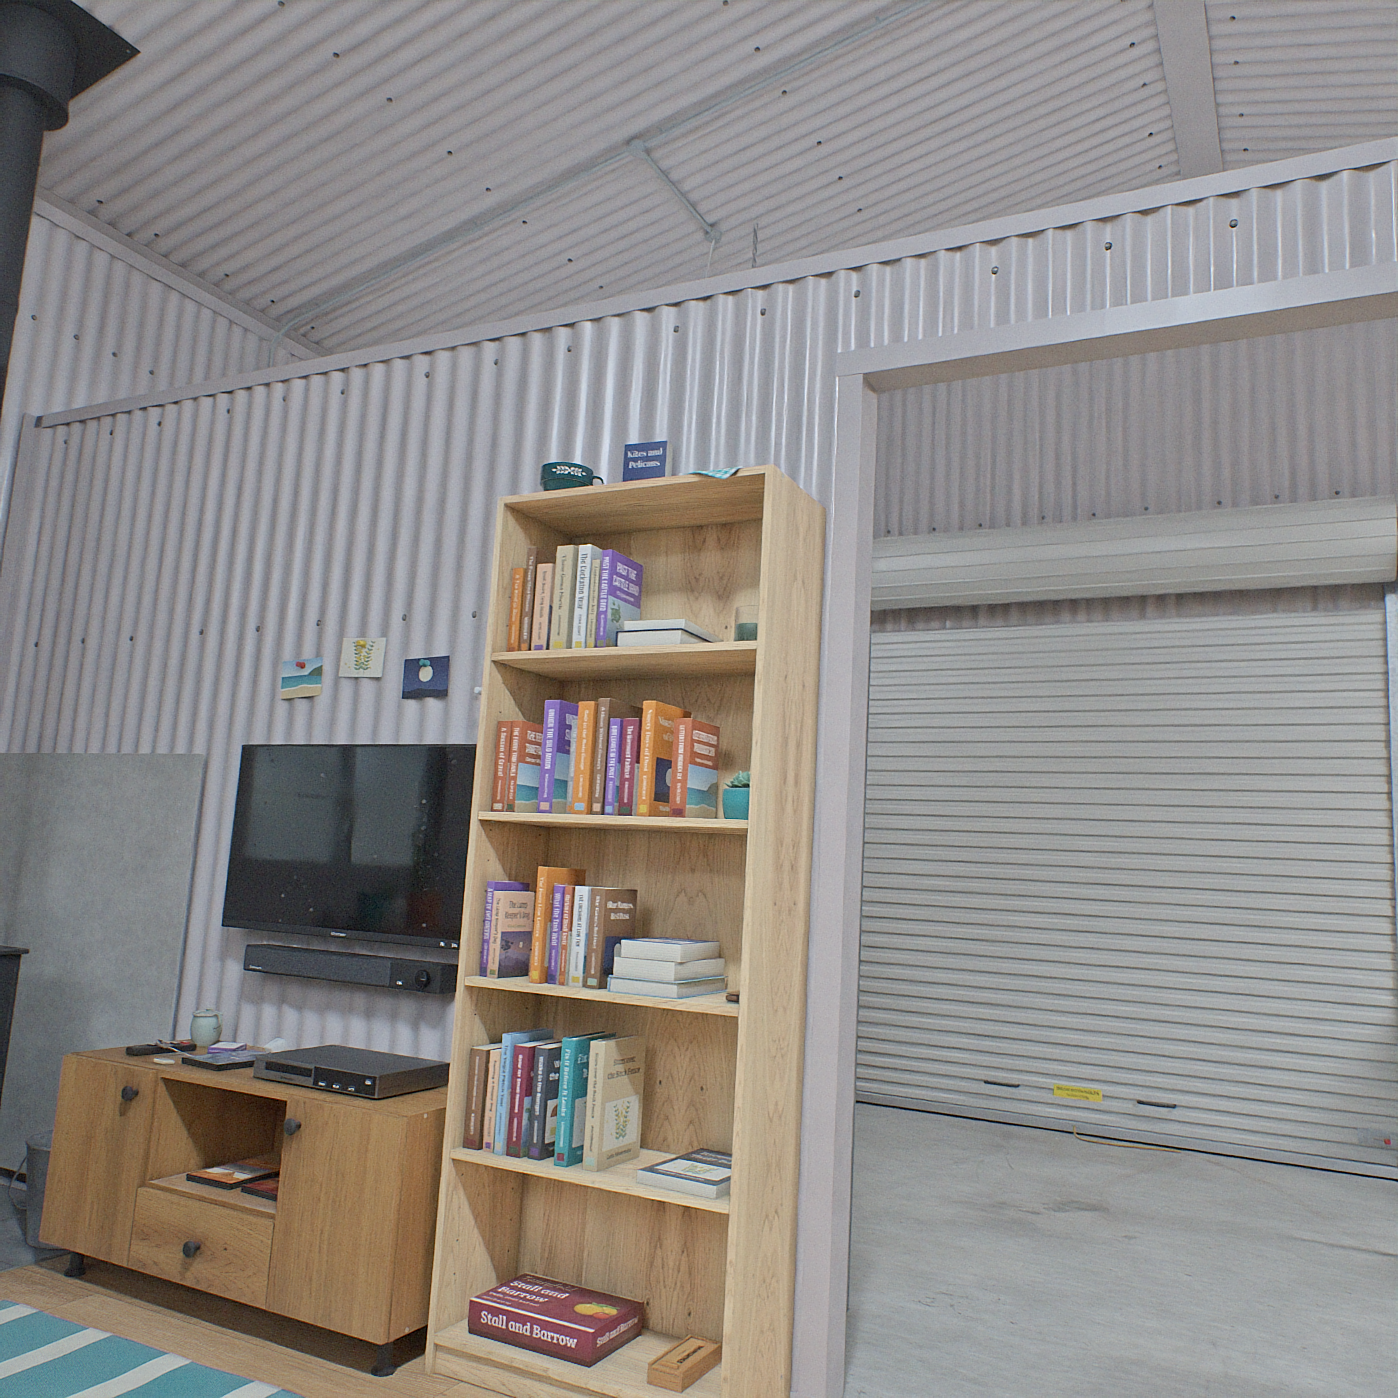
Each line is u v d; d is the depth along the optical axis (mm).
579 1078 2324
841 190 4530
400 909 2792
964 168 4530
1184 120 4378
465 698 2930
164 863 3262
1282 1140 4686
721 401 2718
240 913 3028
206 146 3869
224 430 3509
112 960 3296
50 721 3658
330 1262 2324
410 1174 2318
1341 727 4822
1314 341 5135
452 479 3050
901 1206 3722
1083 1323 2788
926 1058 5370
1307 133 4350
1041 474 5603
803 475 2581
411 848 2806
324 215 4255
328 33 3493
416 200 4257
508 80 3771
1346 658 4854
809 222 4716
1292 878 4816
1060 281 2390
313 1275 2338
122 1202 2611
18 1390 2135
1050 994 5175
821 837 2421
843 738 2434
